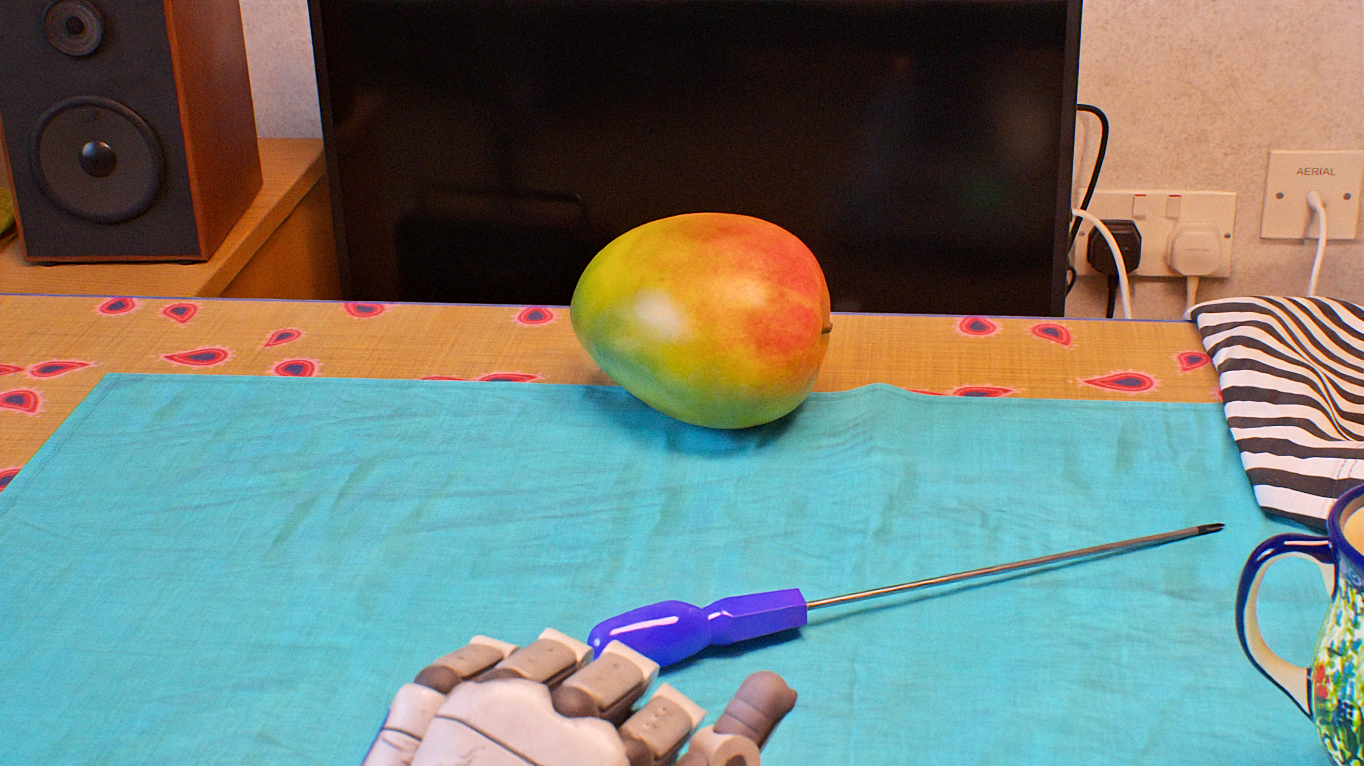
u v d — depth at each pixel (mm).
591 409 1110
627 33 1585
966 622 895
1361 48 1697
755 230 1045
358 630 903
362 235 1697
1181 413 1084
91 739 830
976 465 1035
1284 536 727
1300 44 1702
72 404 1138
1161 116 1744
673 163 1628
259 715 843
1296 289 1800
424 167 1661
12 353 1207
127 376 1169
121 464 1064
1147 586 919
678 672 864
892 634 887
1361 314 1191
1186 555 944
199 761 814
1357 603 706
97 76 1443
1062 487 1010
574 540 974
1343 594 716
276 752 818
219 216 1533
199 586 943
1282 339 1109
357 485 1034
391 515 1002
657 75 1596
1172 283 1811
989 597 914
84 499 1028
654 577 939
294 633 902
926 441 1061
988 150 1585
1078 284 1822
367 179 1673
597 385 1139
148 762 814
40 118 1455
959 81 1563
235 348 1205
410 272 1706
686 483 1025
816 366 1046
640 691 582
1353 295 1796
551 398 1125
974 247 1623
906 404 1098
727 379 1014
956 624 894
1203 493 1000
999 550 953
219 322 1243
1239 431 1029
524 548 968
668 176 1634
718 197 1635
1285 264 1791
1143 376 1131
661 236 1053
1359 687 710
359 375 1163
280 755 816
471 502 1013
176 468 1058
